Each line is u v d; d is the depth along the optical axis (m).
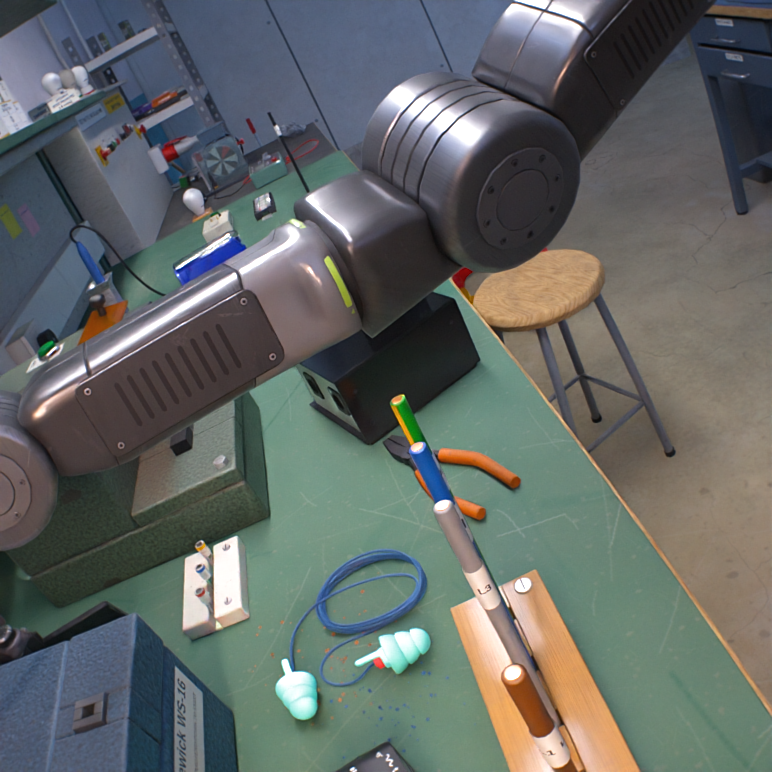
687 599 0.448
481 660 0.411
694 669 0.403
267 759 0.476
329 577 0.596
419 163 0.363
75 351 0.359
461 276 2.924
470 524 0.598
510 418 0.691
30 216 1.559
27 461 0.322
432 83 0.381
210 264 1.429
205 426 0.774
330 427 0.808
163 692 0.440
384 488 0.683
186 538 0.711
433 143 0.357
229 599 0.611
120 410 0.339
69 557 0.699
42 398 0.325
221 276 0.358
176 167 3.773
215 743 0.466
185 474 0.708
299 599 0.605
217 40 4.047
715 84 2.249
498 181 0.355
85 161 1.916
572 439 0.629
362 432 0.734
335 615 0.573
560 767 0.227
